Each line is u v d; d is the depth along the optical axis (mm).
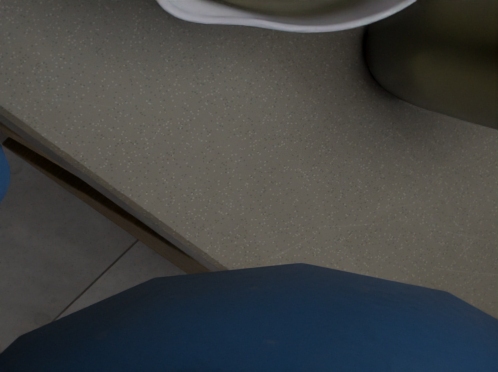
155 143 383
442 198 443
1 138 1318
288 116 402
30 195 1355
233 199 403
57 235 1386
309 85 402
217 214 402
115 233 1419
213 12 309
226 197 401
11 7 348
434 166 437
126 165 381
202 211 399
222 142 394
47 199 1366
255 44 388
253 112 395
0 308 1383
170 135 384
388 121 421
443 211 445
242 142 397
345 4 338
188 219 397
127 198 385
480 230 456
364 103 414
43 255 1386
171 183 390
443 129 433
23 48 354
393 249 440
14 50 353
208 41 380
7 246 1363
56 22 356
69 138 369
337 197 422
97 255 1418
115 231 1418
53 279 1402
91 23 361
